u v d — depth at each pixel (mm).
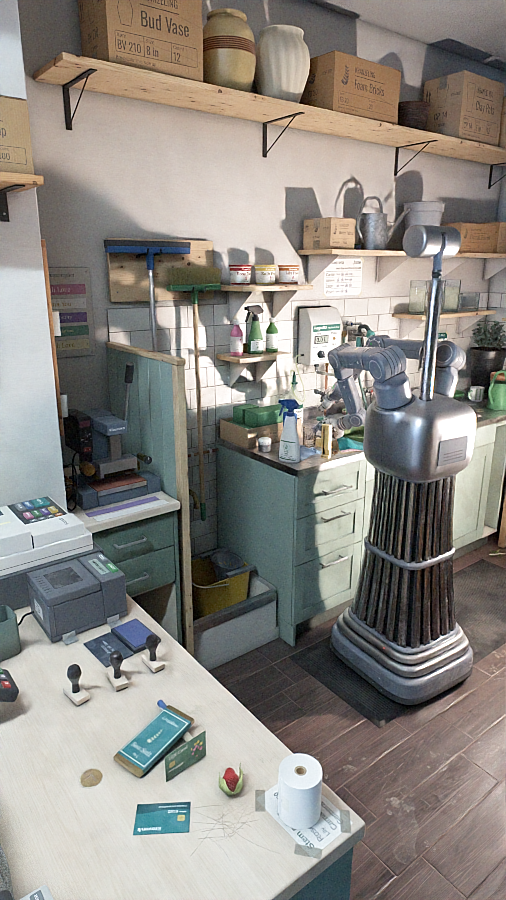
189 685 1220
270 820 924
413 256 2147
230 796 965
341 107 2686
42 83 2183
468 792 2051
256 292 2997
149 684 1222
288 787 893
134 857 865
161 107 2476
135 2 2049
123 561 2152
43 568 1497
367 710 2422
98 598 1394
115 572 1432
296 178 2982
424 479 2246
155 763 1029
